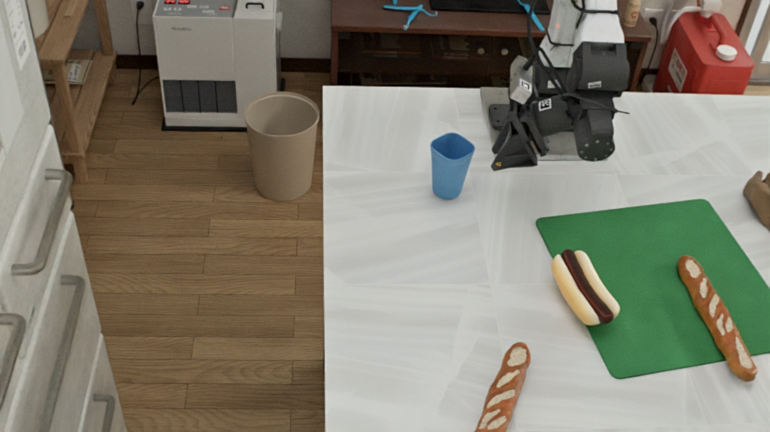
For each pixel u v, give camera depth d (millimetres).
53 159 1456
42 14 2511
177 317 2404
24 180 1310
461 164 1477
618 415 1231
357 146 1629
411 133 1667
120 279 2490
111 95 3114
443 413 1217
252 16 2738
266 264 2569
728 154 1686
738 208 1572
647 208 1549
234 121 2985
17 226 1285
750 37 3370
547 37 1566
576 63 1324
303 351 2349
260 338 2371
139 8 3026
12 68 1245
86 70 2961
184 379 2257
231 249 2604
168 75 2848
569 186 1585
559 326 1345
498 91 1763
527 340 1321
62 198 1370
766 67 3415
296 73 3281
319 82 3248
